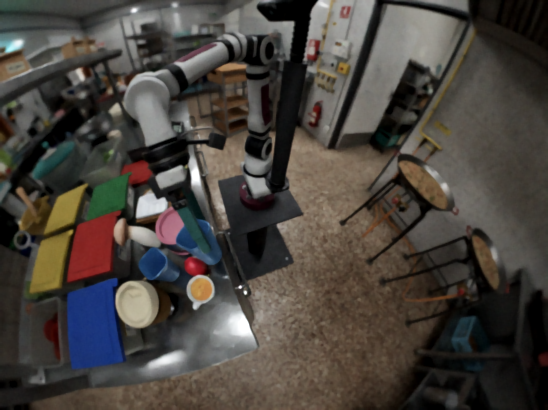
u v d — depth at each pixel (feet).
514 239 1.532
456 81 2.038
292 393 2.221
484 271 1.560
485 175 2.134
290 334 3.095
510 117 1.210
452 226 3.245
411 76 5.130
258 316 3.315
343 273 4.087
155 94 0.487
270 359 2.712
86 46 1.005
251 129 1.518
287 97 1.042
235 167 6.287
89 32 6.468
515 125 1.159
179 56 9.453
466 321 2.172
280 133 1.306
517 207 1.450
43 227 0.940
